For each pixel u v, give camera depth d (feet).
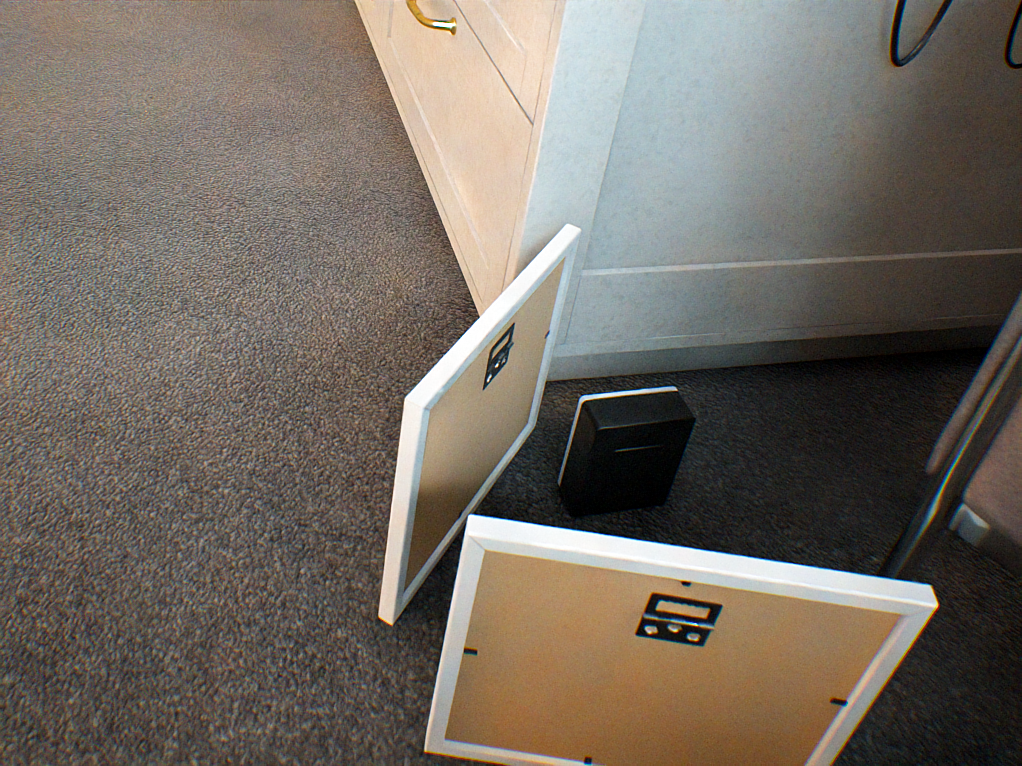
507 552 1.845
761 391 3.525
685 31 2.585
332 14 6.236
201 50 5.555
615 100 2.634
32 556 2.634
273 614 2.560
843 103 2.847
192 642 2.469
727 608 1.892
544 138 2.656
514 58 2.849
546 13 2.571
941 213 3.210
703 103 2.736
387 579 2.480
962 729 2.484
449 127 3.707
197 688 2.368
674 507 3.015
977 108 2.973
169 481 2.899
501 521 1.859
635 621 1.947
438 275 3.929
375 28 5.102
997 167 3.141
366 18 5.397
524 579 1.911
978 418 1.734
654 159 2.815
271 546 2.740
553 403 3.358
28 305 3.513
